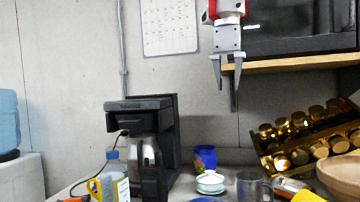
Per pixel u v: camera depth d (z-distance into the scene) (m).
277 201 0.726
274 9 0.954
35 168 1.296
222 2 0.543
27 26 1.329
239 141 1.096
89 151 1.300
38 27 1.311
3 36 1.376
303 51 0.659
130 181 0.849
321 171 0.629
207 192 0.805
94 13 1.219
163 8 1.120
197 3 1.086
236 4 0.540
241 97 1.075
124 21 1.182
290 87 1.020
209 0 0.574
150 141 0.844
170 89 1.154
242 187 0.677
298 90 1.013
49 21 1.290
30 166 1.265
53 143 1.355
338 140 0.695
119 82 1.218
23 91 1.375
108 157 0.626
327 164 0.726
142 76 1.184
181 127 1.157
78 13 1.242
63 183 1.363
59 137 1.341
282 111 1.037
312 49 0.653
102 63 1.233
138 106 0.782
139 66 1.184
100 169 1.148
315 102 1.001
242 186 0.677
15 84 1.385
